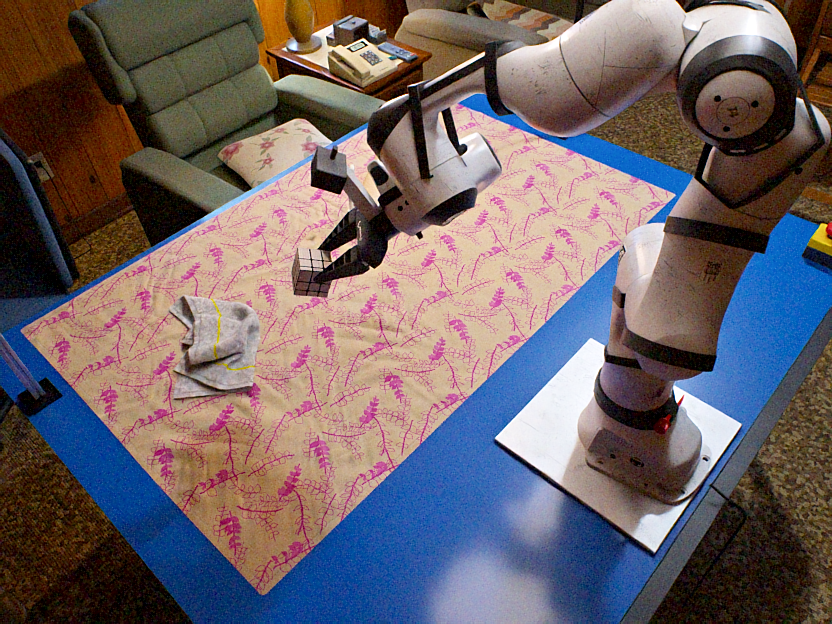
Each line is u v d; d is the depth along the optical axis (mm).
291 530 1058
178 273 1491
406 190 898
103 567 1842
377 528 1055
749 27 623
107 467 1151
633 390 983
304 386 1257
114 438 1192
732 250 768
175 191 2008
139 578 1817
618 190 1643
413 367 1279
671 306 813
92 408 1239
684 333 804
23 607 1585
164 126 2205
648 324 832
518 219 1579
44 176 2624
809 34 3581
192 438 1185
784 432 2060
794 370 1245
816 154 685
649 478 1075
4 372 1309
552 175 1697
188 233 1589
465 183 886
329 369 1283
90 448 1179
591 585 981
